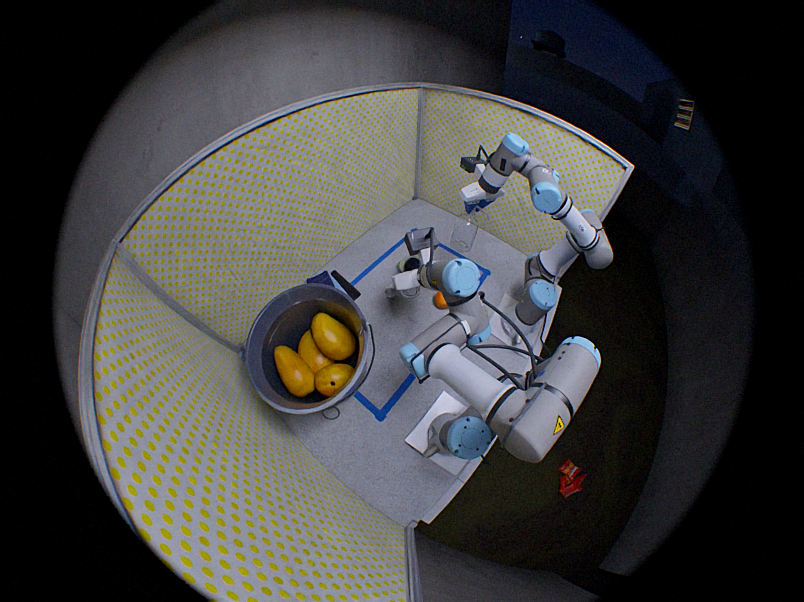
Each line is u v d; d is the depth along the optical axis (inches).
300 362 19.48
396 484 18.29
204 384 12.13
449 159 31.86
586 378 7.67
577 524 28.04
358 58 17.31
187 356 12.16
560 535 27.49
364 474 18.80
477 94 19.65
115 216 5.52
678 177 48.36
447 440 14.56
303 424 21.36
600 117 80.23
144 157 5.94
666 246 77.70
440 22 17.12
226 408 12.78
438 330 14.17
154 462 2.70
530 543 28.77
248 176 15.53
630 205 111.17
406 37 17.84
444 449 17.76
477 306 14.65
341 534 9.08
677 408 31.89
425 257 18.57
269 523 5.91
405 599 3.96
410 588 5.01
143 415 3.85
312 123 17.10
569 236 18.33
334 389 18.81
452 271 13.14
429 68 26.70
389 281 31.79
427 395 23.69
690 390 27.34
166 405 6.21
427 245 18.20
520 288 31.49
